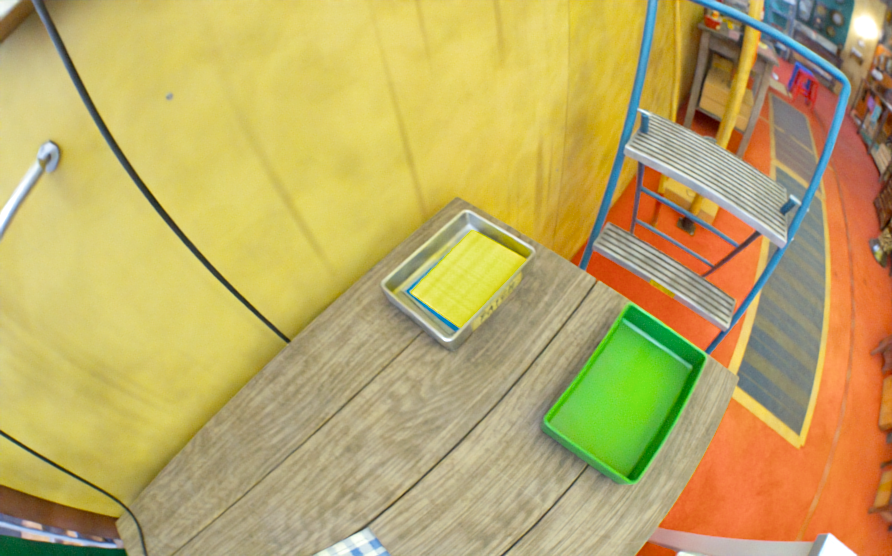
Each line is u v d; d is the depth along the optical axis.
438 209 0.531
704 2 0.336
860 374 0.630
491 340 0.356
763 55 0.941
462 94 0.430
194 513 0.253
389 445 0.305
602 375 0.311
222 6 0.168
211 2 0.159
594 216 1.269
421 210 0.503
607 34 0.622
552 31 0.482
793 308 0.966
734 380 0.272
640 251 0.735
